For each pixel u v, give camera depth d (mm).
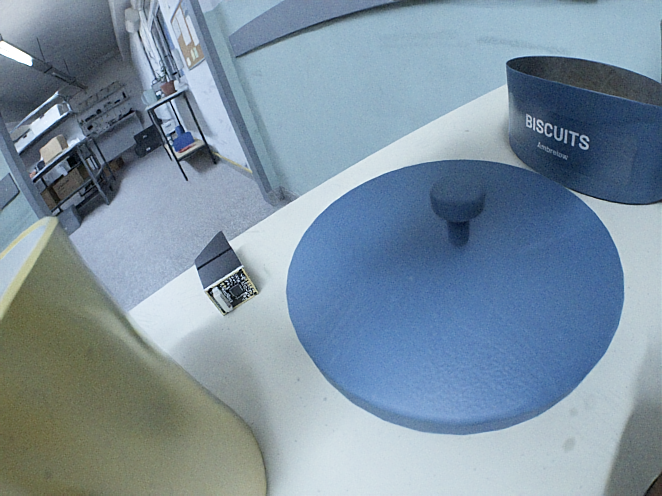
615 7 185
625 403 55
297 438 89
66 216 2885
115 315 51
